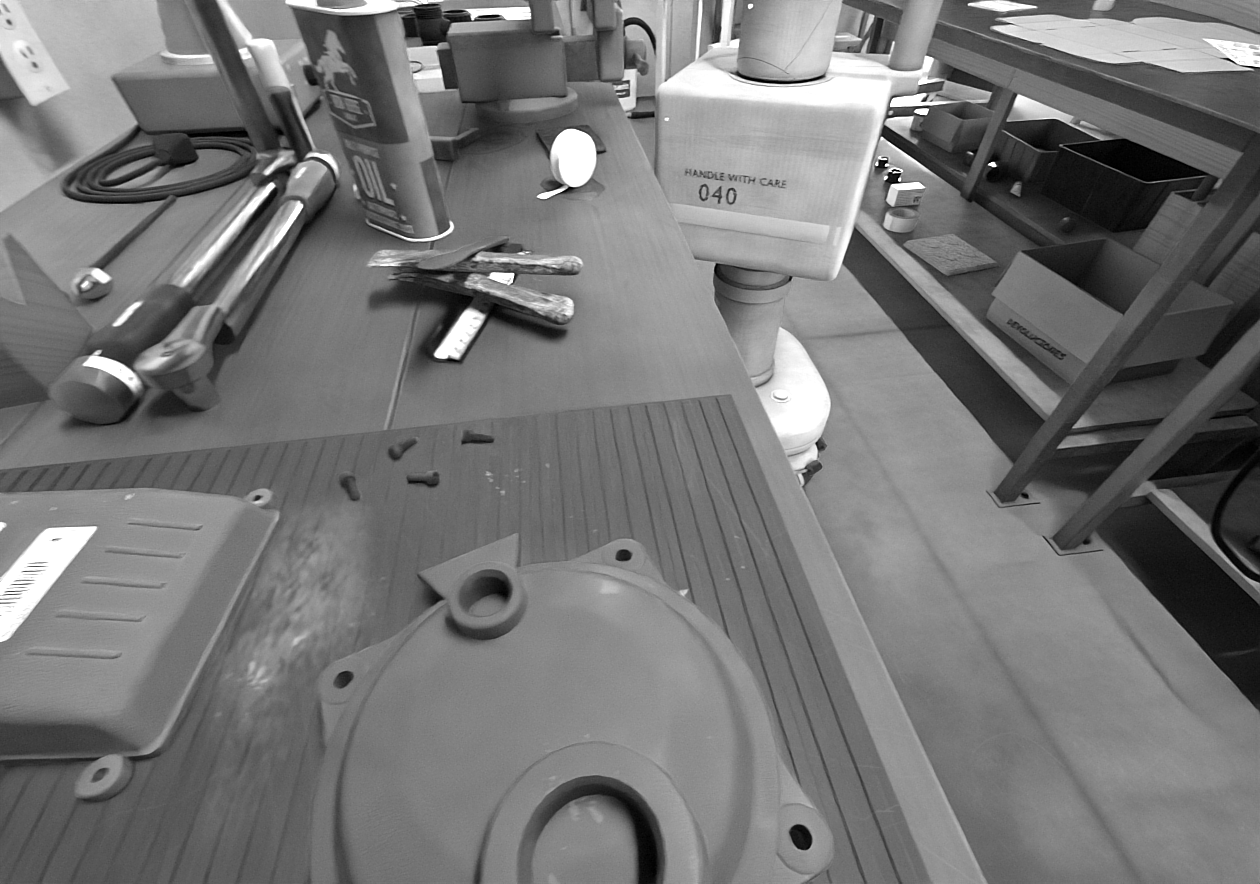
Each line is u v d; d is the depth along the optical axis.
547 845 0.147
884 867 0.180
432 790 0.156
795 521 0.281
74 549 0.233
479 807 0.153
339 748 0.192
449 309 0.431
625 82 3.768
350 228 0.539
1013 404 1.688
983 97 3.701
